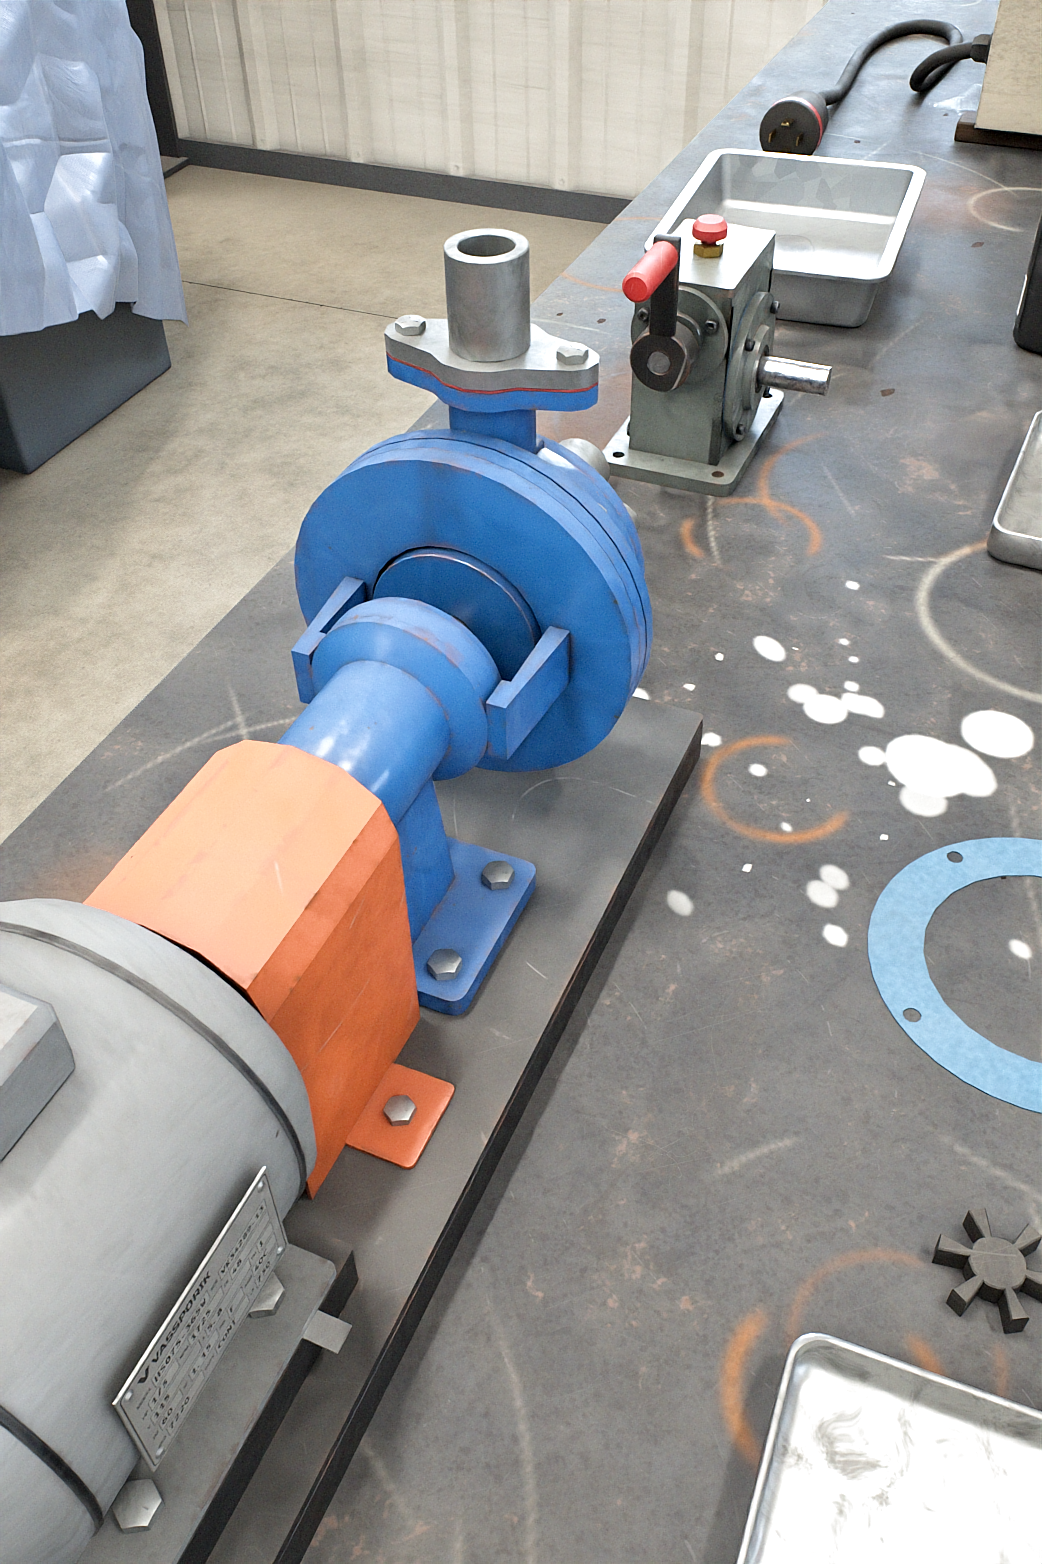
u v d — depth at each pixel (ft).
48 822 2.256
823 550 2.792
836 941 2.025
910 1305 1.613
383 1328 1.508
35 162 7.429
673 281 2.601
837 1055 1.877
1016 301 3.646
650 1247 1.675
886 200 4.012
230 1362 1.393
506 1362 1.575
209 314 10.300
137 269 8.422
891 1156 1.760
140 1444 1.122
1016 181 4.295
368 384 9.395
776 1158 1.762
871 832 2.192
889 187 3.989
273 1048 1.271
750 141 4.630
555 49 10.688
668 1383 1.552
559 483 1.761
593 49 10.628
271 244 11.283
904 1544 1.412
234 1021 1.230
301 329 10.068
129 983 1.197
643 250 3.961
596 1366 1.569
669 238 2.551
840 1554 1.406
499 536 1.776
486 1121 1.701
